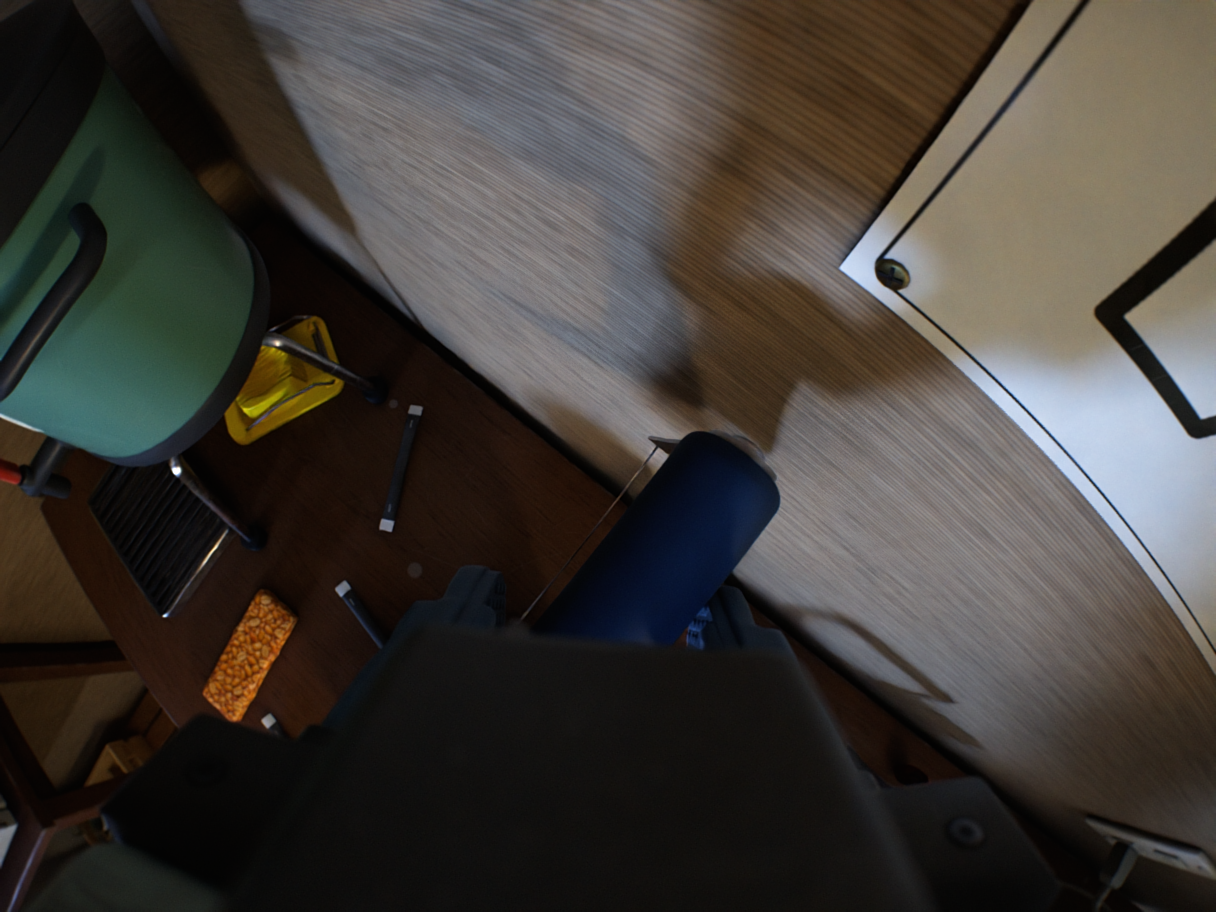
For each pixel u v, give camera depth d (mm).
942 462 138
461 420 460
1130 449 80
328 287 491
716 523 109
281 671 403
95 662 602
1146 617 106
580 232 177
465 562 432
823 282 121
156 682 392
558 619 114
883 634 292
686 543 109
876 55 66
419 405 463
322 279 493
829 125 85
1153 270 54
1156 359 63
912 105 69
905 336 114
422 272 340
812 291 126
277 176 387
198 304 254
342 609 419
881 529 197
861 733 401
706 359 192
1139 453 79
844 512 209
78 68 129
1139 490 84
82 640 610
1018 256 75
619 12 91
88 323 186
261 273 322
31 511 434
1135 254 55
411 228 284
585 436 401
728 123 100
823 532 240
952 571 179
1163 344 60
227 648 392
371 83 174
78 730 678
